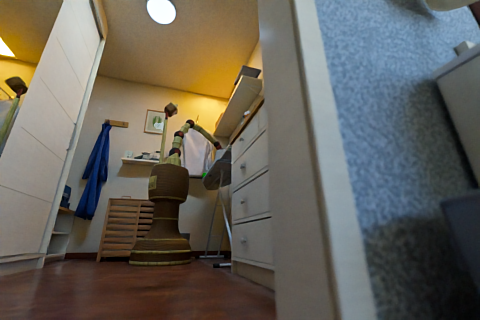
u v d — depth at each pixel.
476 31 0.758
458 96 0.482
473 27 0.760
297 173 0.386
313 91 0.391
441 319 0.322
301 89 0.404
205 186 2.837
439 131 0.485
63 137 1.814
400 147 0.428
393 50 0.546
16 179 1.303
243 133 1.416
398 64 0.530
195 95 3.578
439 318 0.323
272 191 0.469
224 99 3.722
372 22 0.562
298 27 0.446
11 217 1.296
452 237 0.316
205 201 3.033
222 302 0.733
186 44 2.705
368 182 0.373
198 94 3.601
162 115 3.277
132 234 2.273
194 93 3.585
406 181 0.401
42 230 1.650
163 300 0.757
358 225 0.322
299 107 0.402
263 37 0.620
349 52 0.488
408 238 0.355
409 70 0.537
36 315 0.606
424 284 0.334
